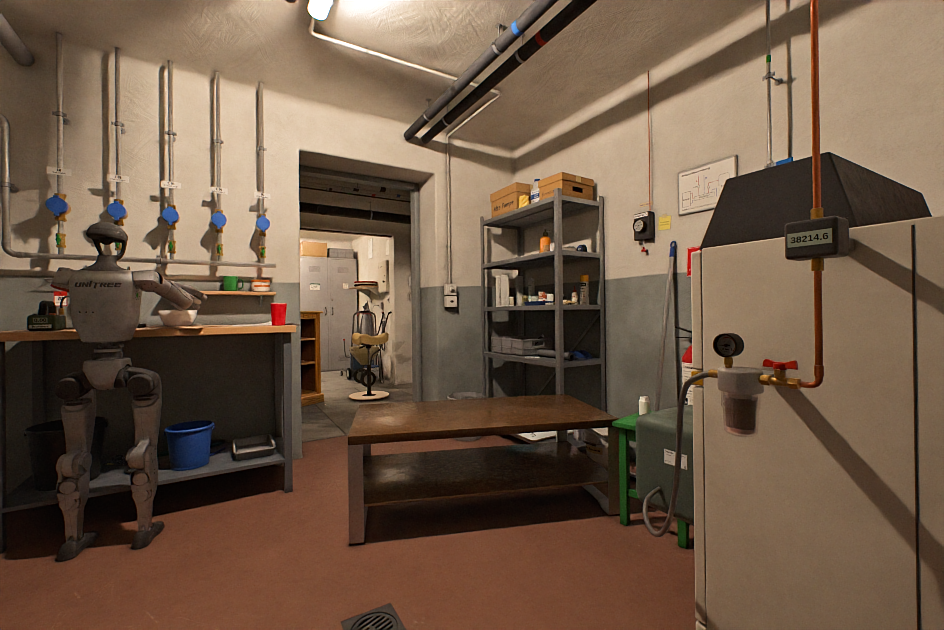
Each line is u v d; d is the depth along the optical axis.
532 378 3.441
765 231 0.860
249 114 2.593
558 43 2.205
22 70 2.081
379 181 3.336
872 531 0.706
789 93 1.869
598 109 2.817
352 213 4.713
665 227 2.394
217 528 1.840
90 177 2.210
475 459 2.204
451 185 3.324
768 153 1.854
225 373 2.517
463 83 2.339
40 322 1.786
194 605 1.353
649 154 2.456
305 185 3.591
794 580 0.804
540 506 2.013
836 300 0.745
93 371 1.644
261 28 2.061
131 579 1.491
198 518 1.933
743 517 0.882
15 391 2.060
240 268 2.563
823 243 0.639
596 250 2.839
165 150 2.375
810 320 0.778
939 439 0.639
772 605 0.836
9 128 1.990
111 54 2.244
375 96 2.723
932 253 0.644
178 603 1.364
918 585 0.659
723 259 0.913
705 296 0.947
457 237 3.344
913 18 1.532
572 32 2.118
